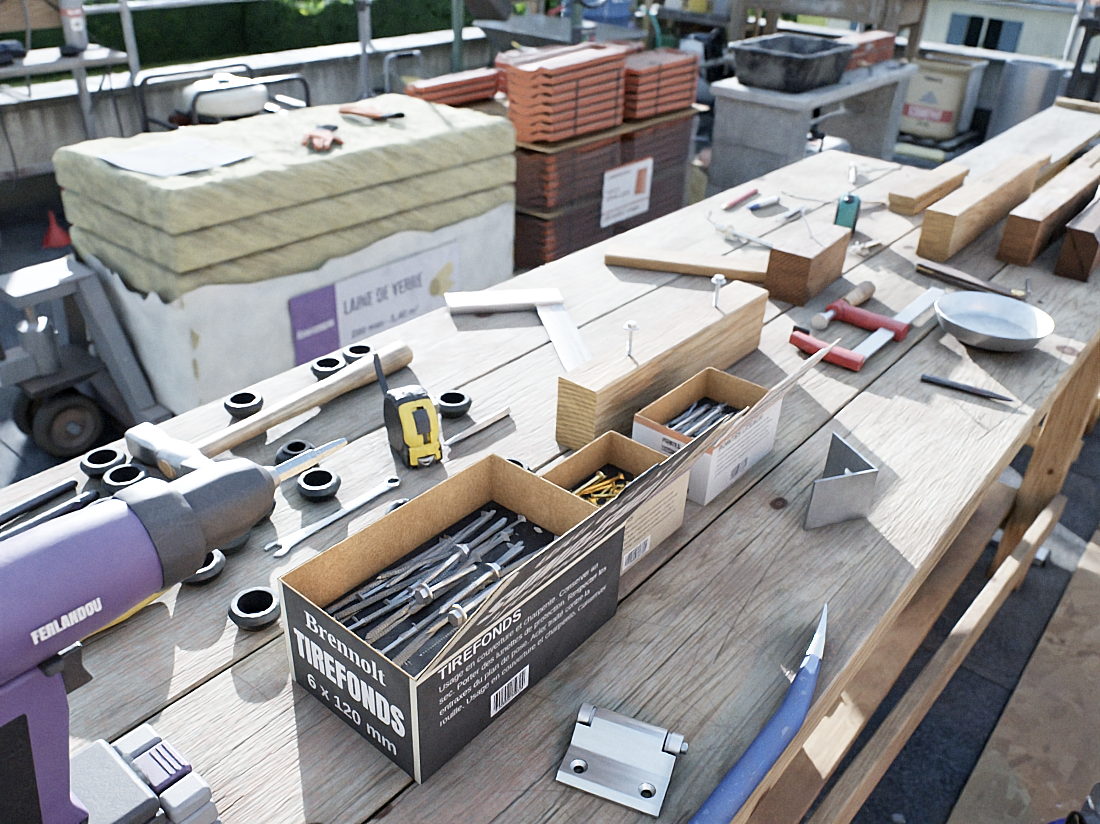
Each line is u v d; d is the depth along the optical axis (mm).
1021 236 1472
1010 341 1158
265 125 2613
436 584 697
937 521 879
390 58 4833
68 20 3581
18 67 3317
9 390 2692
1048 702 1785
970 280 1384
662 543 835
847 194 1556
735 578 797
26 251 3634
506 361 1133
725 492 908
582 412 934
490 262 2922
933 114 5517
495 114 3381
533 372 1110
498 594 476
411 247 2626
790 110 3741
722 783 594
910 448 992
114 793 504
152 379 2364
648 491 624
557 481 829
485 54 5671
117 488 850
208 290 2164
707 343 1067
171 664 688
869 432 1018
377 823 580
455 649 558
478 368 1114
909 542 849
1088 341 1249
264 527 834
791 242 1324
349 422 996
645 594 775
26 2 3519
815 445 990
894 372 1145
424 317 1234
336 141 2460
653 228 1579
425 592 667
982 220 1585
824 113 4773
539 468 937
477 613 483
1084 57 4722
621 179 3325
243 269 2240
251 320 2288
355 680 611
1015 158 1776
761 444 949
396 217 2578
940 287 1396
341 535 828
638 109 3354
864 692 1516
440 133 2620
